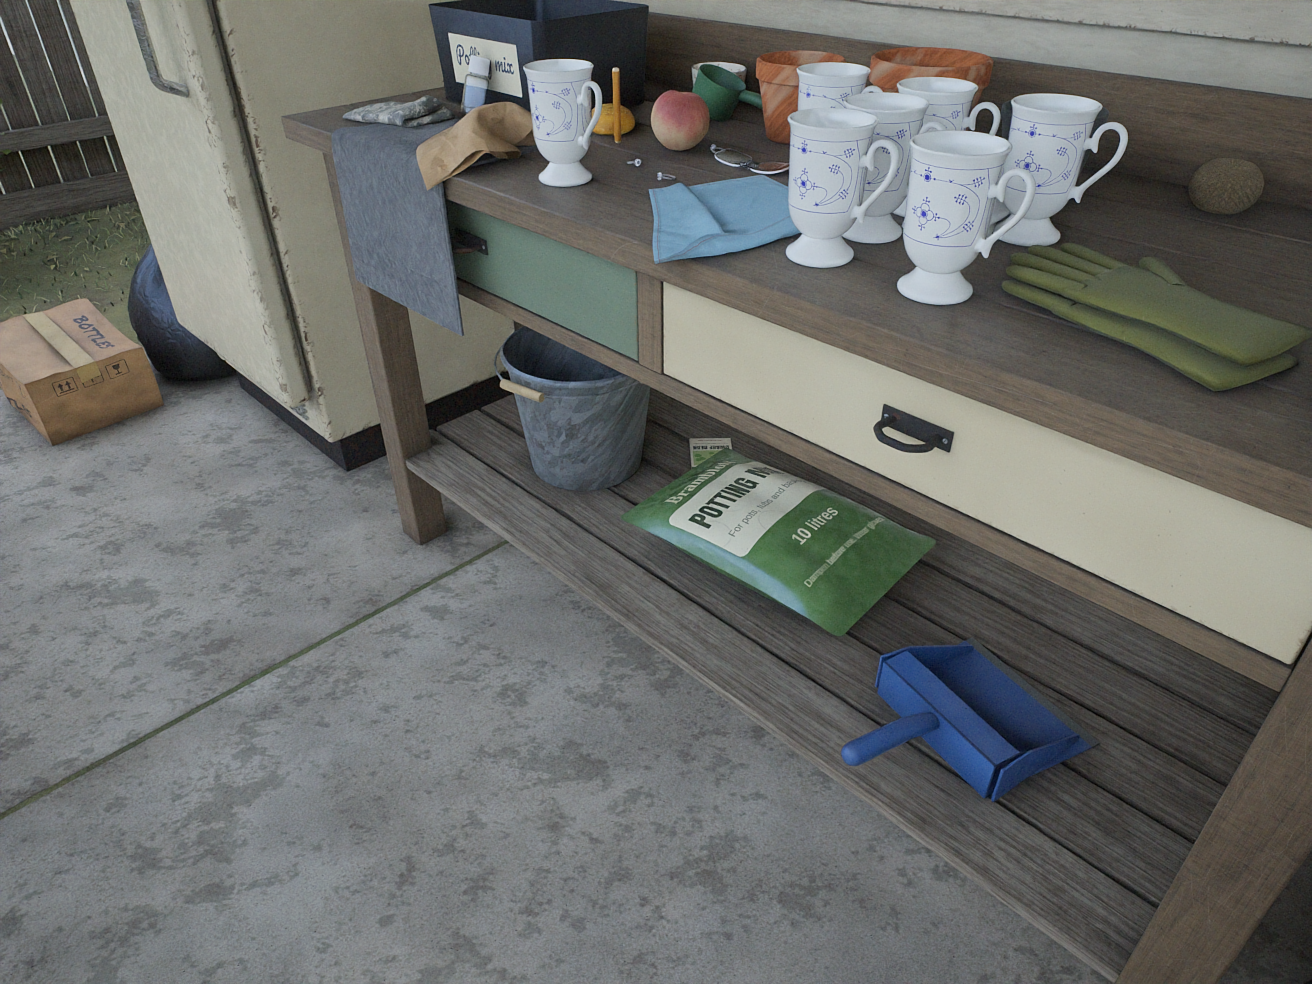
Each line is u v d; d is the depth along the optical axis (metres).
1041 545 0.806
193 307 2.166
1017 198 0.917
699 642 1.366
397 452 1.794
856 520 1.452
